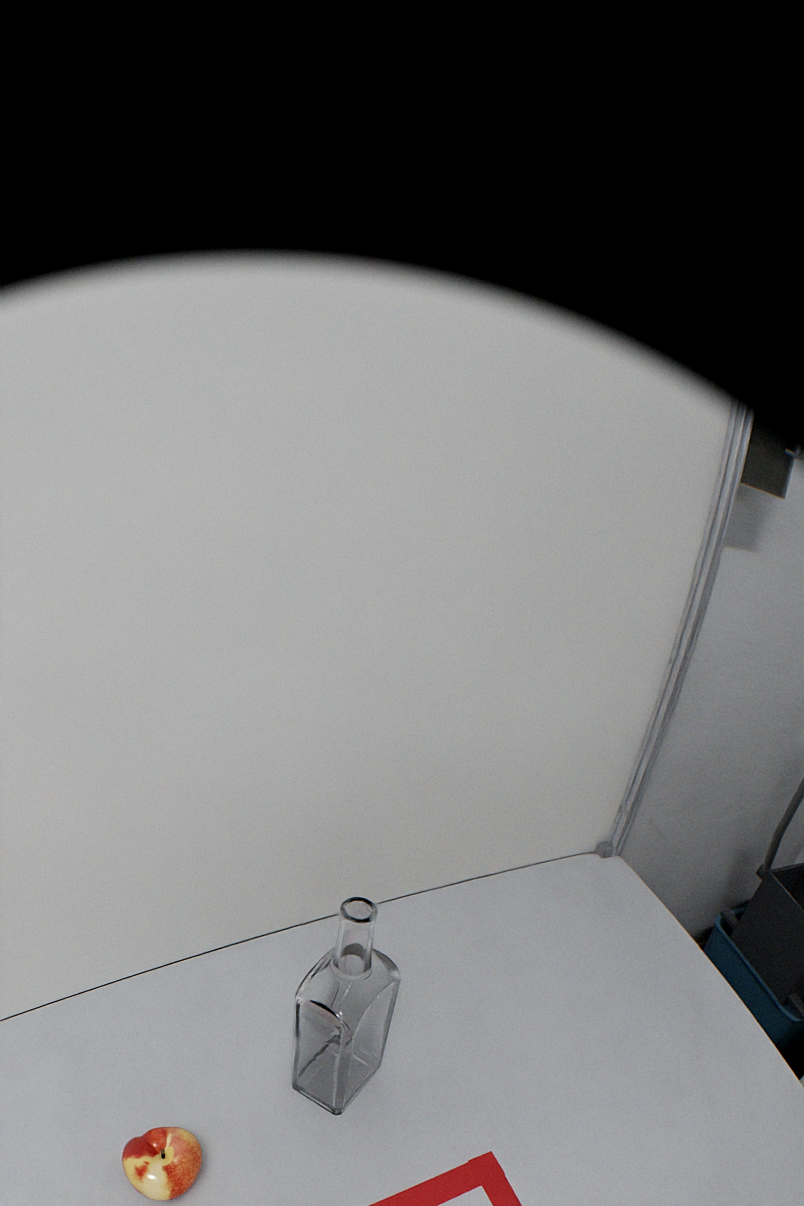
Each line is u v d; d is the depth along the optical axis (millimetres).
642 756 855
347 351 351
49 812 655
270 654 596
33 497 400
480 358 365
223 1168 759
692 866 1453
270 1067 819
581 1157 758
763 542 733
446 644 640
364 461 448
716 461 469
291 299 300
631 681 744
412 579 565
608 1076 809
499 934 918
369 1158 763
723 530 540
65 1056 830
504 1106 791
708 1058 822
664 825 1296
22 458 368
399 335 341
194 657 574
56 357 304
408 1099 797
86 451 381
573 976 884
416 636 622
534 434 441
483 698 713
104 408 354
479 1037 837
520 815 894
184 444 400
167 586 507
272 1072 816
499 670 685
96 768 636
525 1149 765
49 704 562
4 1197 744
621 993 871
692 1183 739
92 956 835
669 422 426
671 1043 833
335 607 572
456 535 531
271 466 435
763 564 773
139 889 780
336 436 422
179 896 811
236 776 703
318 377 369
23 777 612
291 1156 765
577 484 495
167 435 389
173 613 530
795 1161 747
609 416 423
